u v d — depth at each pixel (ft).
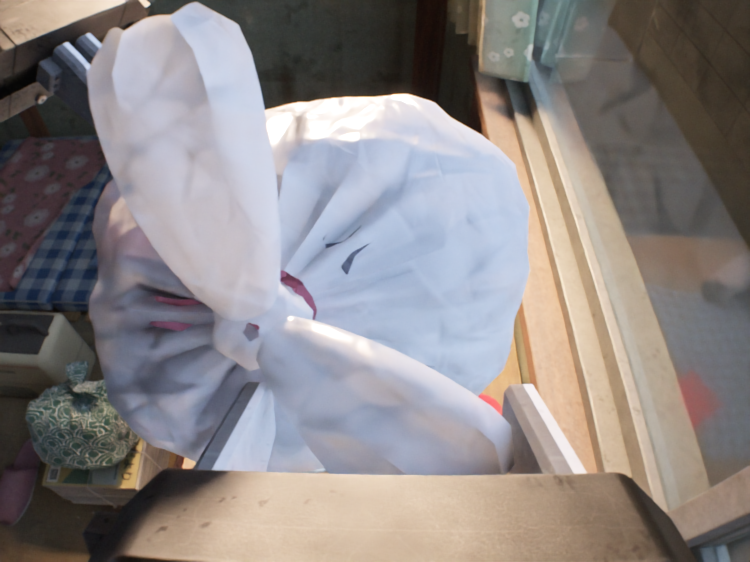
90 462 3.536
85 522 4.142
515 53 2.537
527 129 2.602
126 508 0.317
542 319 1.952
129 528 0.271
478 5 2.720
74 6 0.793
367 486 0.303
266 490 0.300
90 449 3.508
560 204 2.220
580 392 1.760
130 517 0.287
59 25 0.762
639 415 1.526
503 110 2.813
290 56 6.304
